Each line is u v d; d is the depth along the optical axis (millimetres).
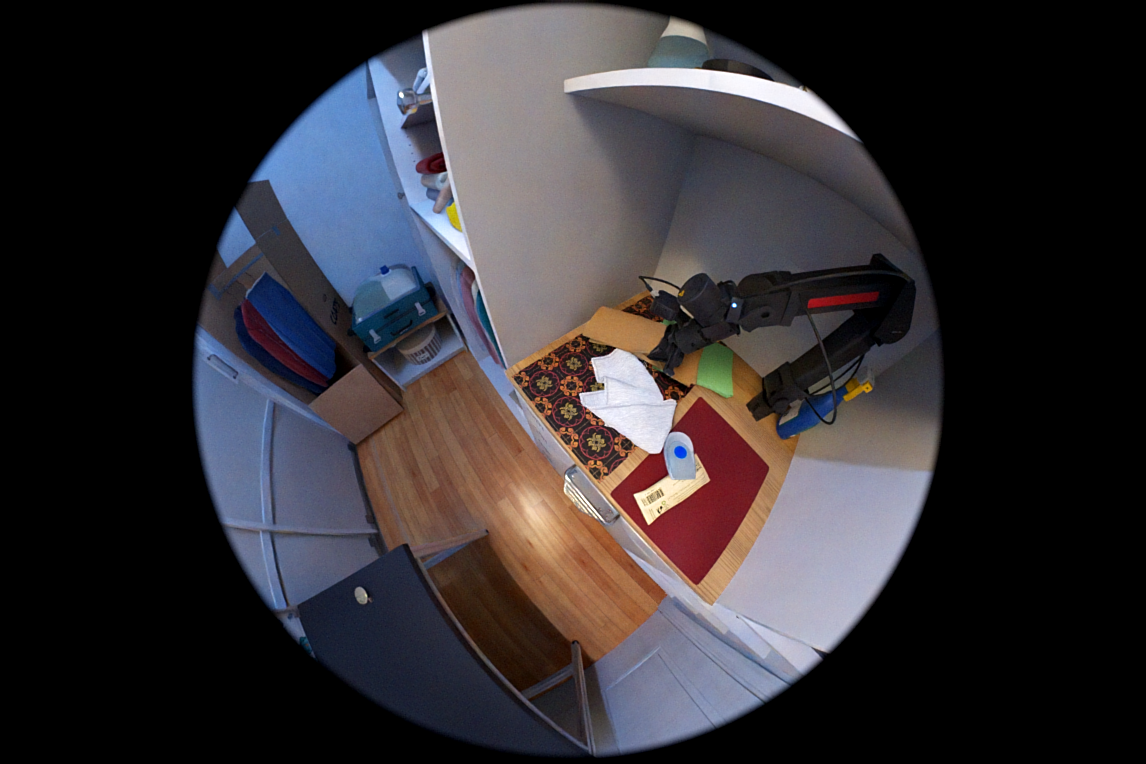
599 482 372
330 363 942
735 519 319
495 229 254
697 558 288
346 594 276
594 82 117
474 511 1061
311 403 835
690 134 278
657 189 368
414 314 1110
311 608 208
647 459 392
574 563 939
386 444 1218
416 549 438
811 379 282
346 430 1064
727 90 62
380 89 207
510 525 1036
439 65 67
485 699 192
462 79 89
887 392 177
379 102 239
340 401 974
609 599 829
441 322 1721
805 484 282
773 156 188
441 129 123
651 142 263
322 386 941
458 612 739
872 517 106
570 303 483
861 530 111
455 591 804
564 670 499
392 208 915
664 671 388
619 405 414
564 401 457
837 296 163
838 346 218
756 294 209
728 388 462
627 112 198
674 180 371
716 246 435
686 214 443
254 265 434
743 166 264
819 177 143
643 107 175
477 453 1244
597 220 350
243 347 401
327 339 1000
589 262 424
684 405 459
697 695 227
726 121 129
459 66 76
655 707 250
